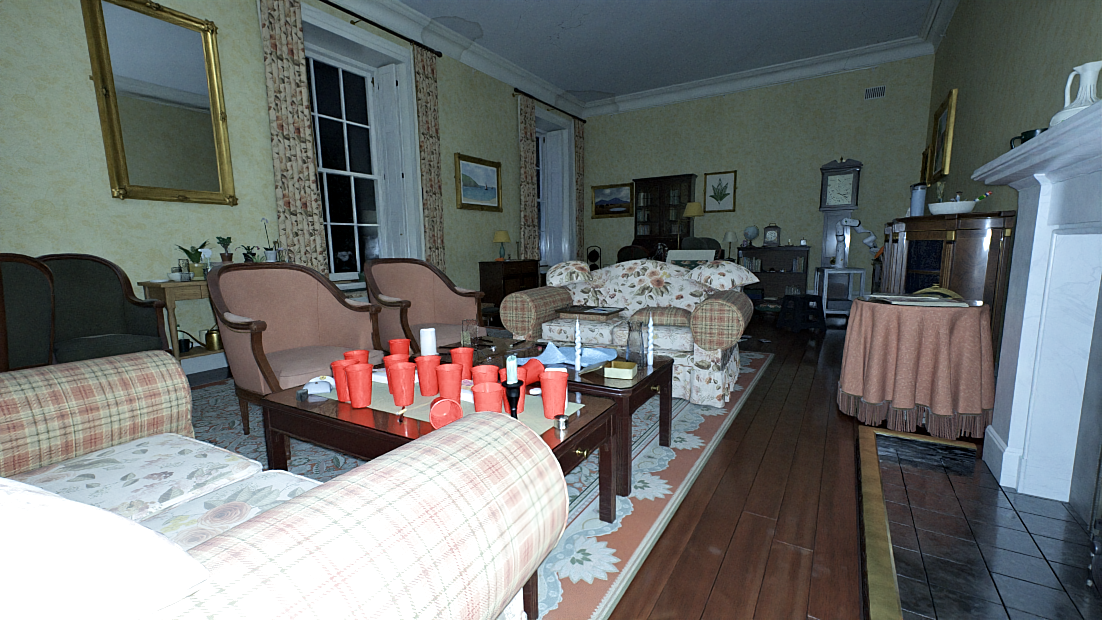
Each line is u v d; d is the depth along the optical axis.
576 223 8.771
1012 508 1.718
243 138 4.072
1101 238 1.631
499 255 7.145
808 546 1.534
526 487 0.769
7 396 1.206
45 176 3.112
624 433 1.797
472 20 5.514
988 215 2.721
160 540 0.439
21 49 3.001
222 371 3.883
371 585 0.517
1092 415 1.633
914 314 2.340
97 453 1.287
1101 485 1.501
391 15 5.205
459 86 6.218
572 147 8.582
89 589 0.358
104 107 3.283
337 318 2.802
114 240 3.410
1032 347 1.788
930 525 1.618
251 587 0.463
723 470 2.049
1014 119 2.886
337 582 0.500
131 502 1.030
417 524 0.600
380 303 3.014
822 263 7.038
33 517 0.370
